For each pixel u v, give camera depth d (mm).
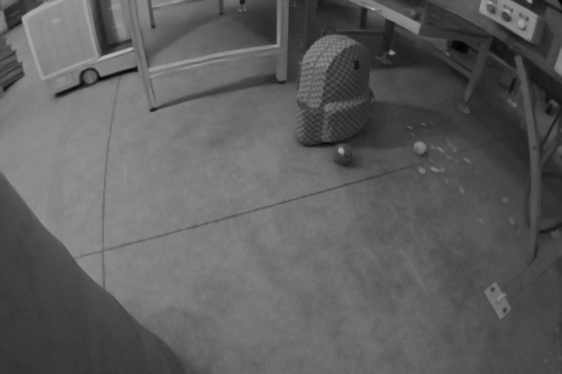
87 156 1174
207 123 1305
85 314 271
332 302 778
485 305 731
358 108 1078
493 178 1104
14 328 141
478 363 610
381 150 1196
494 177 1109
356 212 984
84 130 1311
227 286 809
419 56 1978
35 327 168
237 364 662
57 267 254
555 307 671
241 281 820
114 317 367
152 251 875
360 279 823
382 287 803
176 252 876
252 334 718
